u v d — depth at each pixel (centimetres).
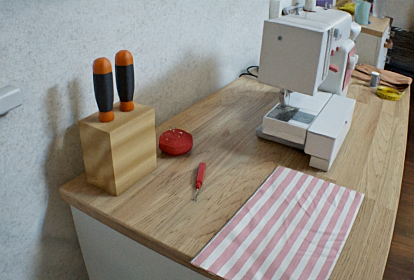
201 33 92.5
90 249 67.5
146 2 70.8
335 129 68.5
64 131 62.0
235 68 116.3
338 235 52.6
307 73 63.2
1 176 51.9
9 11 45.0
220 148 76.2
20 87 51.1
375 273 45.7
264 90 107.0
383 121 91.5
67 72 58.8
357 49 138.3
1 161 51.3
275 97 102.5
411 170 204.7
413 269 132.9
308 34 60.1
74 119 63.3
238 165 70.6
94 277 72.7
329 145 66.6
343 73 83.1
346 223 55.0
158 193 62.0
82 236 67.0
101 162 58.9
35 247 61.8
